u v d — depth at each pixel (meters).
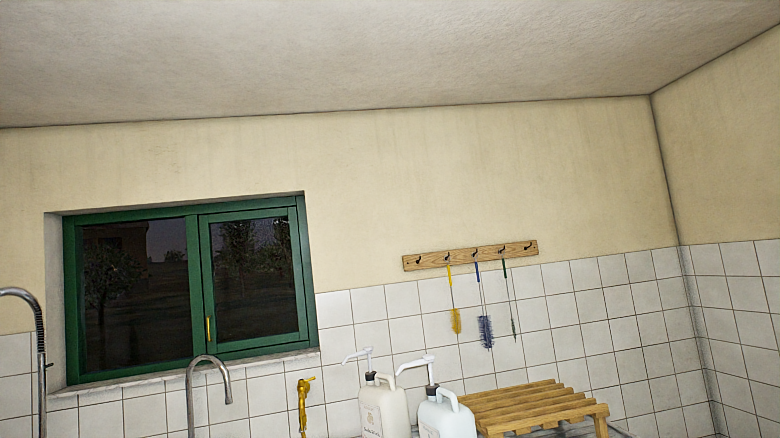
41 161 1.595
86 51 1.161
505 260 1.860
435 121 1.895
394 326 1.732
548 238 1.911
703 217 1.885
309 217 1.738
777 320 1.618
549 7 1.221
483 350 1.783
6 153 1.578
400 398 1.468
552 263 1.893
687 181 1.947
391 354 1.714
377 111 1.854
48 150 1.604
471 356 1.770
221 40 1.184
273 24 1.139
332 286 1.715
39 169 1.590
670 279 1.984
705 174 1.855
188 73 1.344
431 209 1.834
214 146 1.712
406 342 1.732
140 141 1.666
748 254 1.701
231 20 1.100
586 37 1.430
